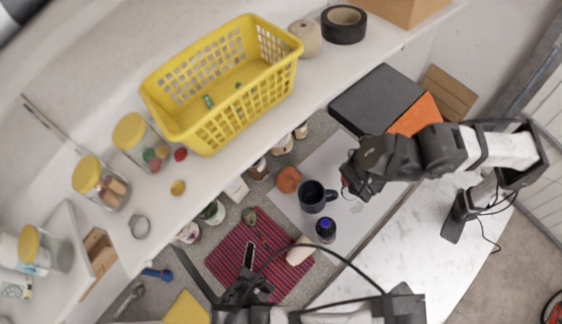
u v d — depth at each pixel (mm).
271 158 928
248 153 447
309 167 919
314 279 765
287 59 400
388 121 1035
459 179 914
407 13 578
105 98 358
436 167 395
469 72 1498
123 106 403
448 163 388
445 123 407
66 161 340
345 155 947
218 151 446
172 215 391
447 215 855
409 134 1073
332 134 983
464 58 1454
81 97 311
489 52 1298
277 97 497
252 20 466
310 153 944
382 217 859
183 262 779
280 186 822
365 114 1043
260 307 402
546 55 1038
